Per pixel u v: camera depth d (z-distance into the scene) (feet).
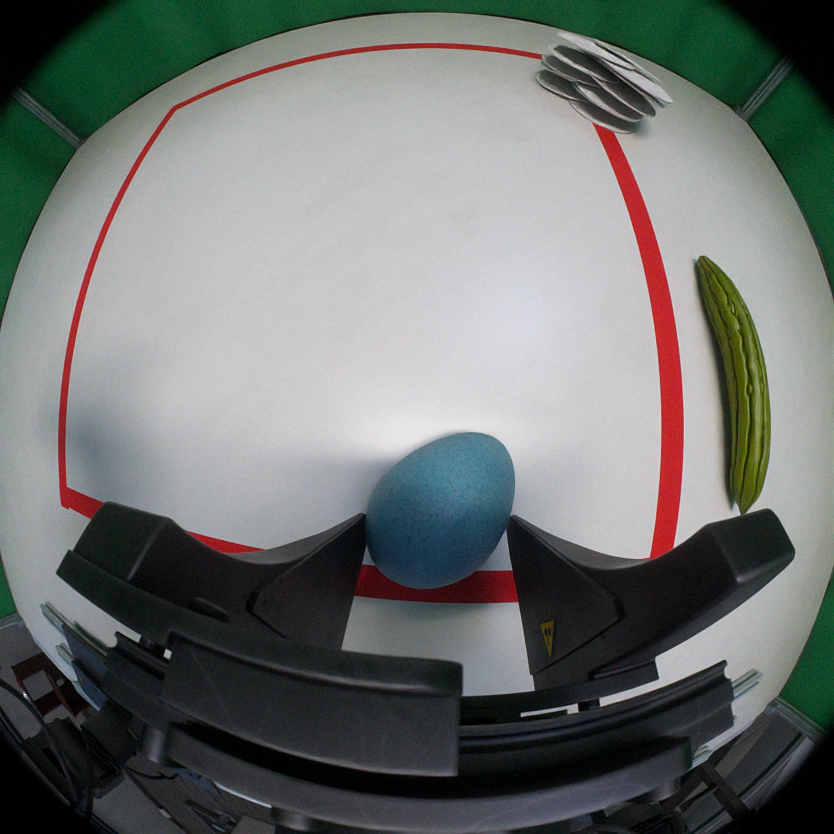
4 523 0.648
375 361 0.574
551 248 0.569
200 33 0.518
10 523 0.641
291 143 0.620
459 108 0.603
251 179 0.618
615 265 0.561
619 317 0.555
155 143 0.675
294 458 0.572
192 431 0.587
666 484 0.532
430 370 0.568
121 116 0.757
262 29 0.647
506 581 0.541
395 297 0.579
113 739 0.310
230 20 0.500
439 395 0.565
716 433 0.529
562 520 0.542
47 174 0.657
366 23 0.670
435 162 0.593
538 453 0.551
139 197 0.651
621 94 0.451
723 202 0.552
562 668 0.218
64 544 0.603
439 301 0.574
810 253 0.514
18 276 0.731
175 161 0.651
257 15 0.534
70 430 0.617
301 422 0.575
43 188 0.685
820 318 0.505
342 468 0.567
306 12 0.601
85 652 0.494
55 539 0.608
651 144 0.573
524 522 0.393
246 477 0.576
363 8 0.648
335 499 0.565
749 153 0.551
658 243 0.558
